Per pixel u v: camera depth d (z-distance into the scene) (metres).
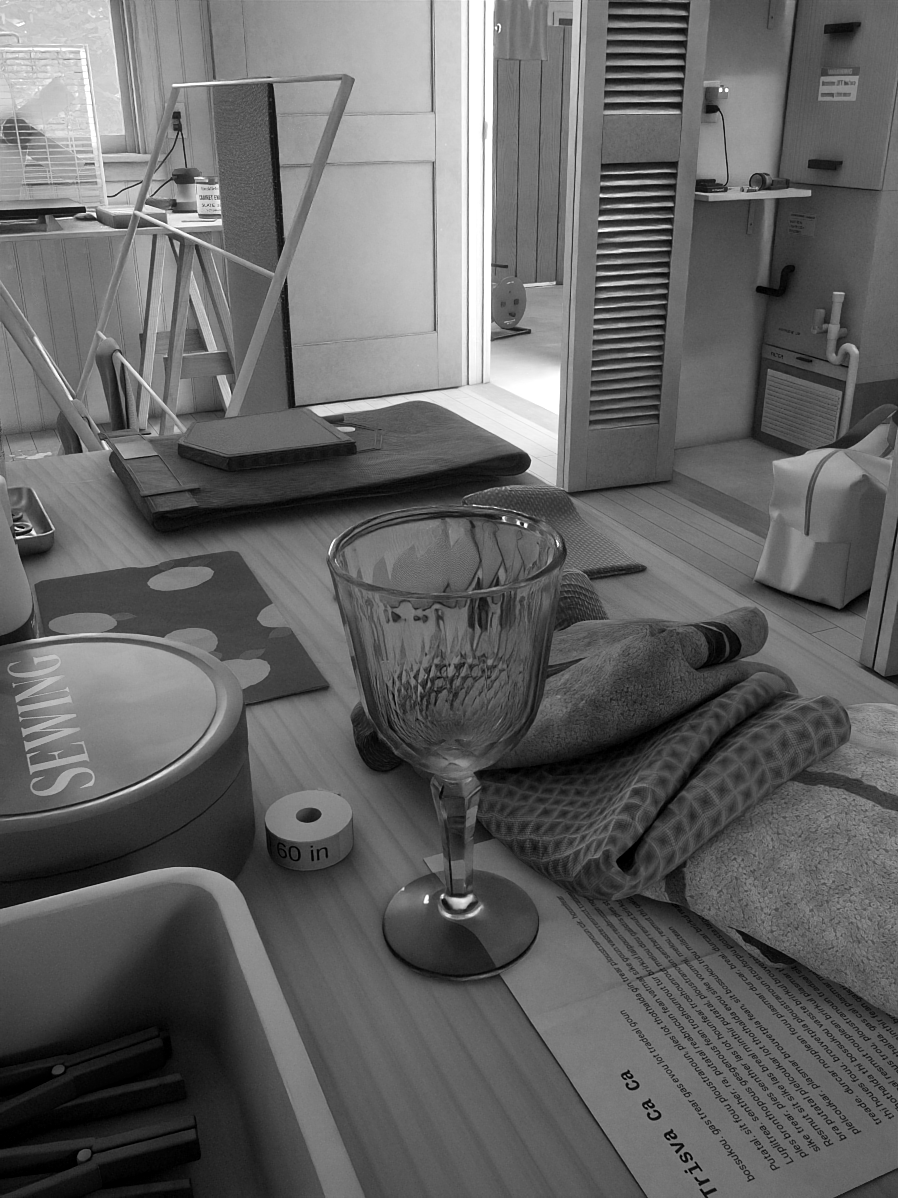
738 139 3.471
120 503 0.953
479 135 4.313
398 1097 0.385
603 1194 0.350
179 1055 0.398
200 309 4.010
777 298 3.686
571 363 3.219
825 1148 0.364
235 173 1.636
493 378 4.800
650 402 3.350
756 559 2.908
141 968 0.390
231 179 1.663
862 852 0.419
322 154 1.198
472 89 4.223
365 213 4.201
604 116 2.955
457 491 0.975
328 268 4.218
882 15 3.081
